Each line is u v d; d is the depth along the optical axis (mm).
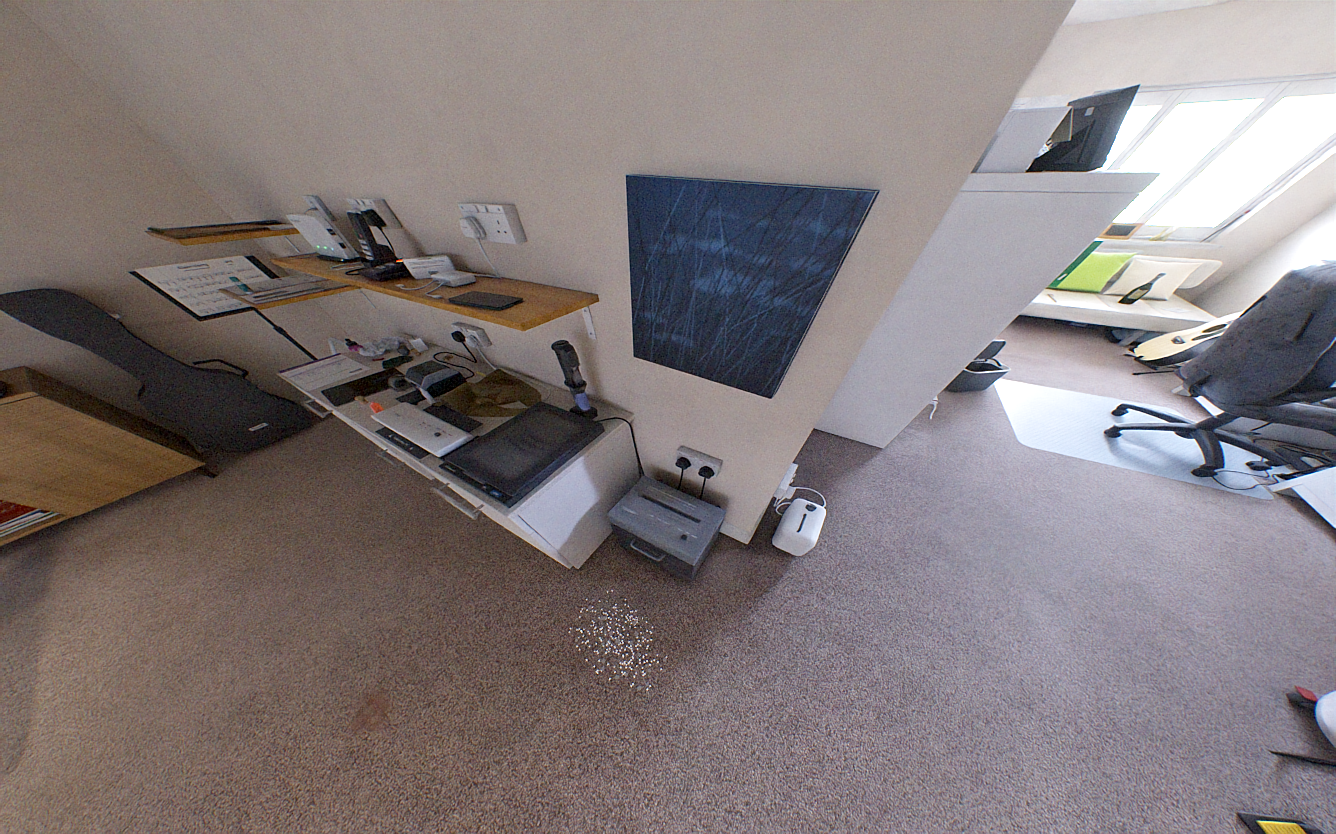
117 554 1353
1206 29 2145
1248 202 2563
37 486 1261
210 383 1617
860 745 878
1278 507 1459
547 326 919
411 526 1441
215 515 1502
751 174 422
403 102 605
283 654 1062
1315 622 1096
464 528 1429
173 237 1014
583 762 859
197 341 1674
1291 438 1777
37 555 1354
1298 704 925
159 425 1695
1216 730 892
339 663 1041
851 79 323
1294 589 1180
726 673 1007
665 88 400
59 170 1233
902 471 1661
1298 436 1758
